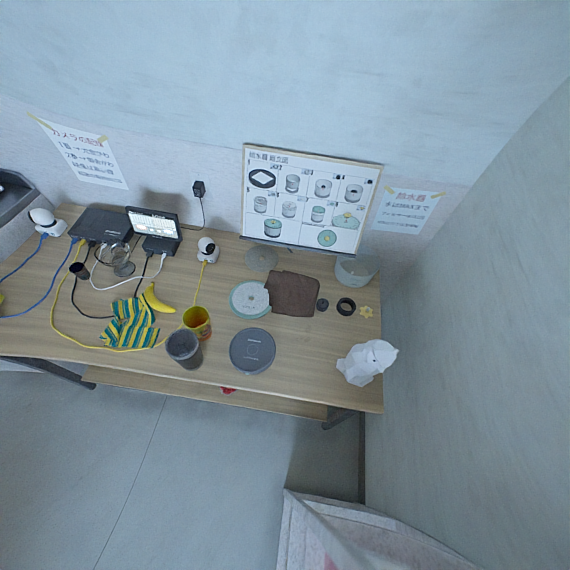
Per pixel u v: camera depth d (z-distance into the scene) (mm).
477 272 830
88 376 1517
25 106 960
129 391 1641
